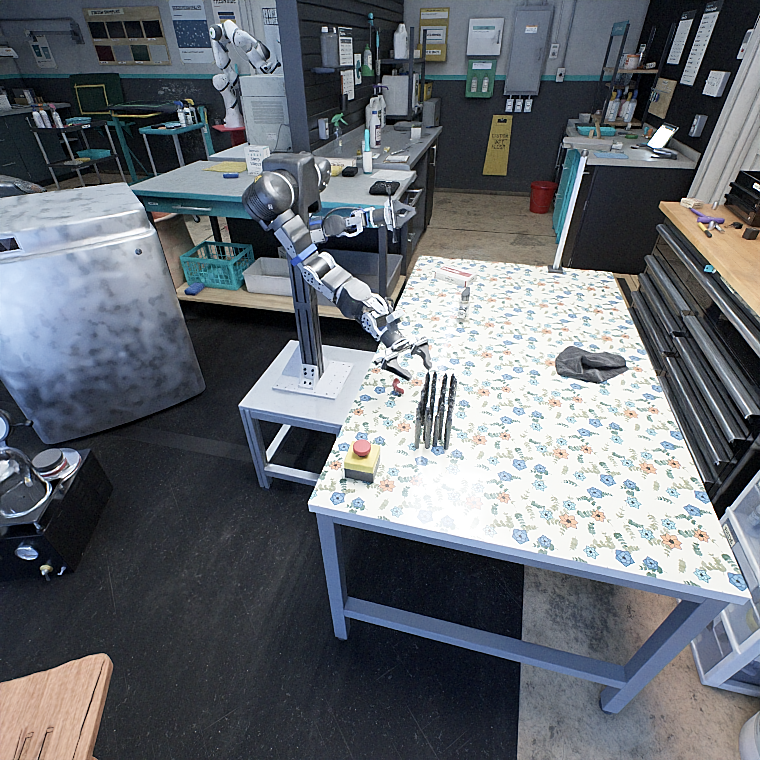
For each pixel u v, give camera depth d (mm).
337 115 2860
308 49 2531
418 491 955
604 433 1093
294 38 2412
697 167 2683
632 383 1254
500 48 4570
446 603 1445
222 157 2940
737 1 2483
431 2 4483
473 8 4433
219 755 1139
